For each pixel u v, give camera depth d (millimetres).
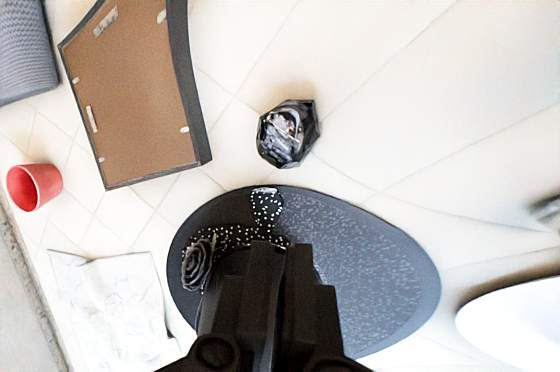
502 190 368
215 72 421
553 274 389
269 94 399
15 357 2065
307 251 85
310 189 423
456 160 365
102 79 473
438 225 388
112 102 484
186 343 724
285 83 387
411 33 348
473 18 341
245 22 388
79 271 753
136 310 761
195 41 419
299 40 372
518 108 349
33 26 499
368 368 61
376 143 374
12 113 686
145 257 661
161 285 680
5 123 715
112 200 643
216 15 399
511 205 372
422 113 359
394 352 474
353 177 393
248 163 456
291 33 373
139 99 456
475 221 381
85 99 509
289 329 70
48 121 638
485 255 392
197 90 445
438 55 348
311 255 84
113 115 495
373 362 495
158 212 592
